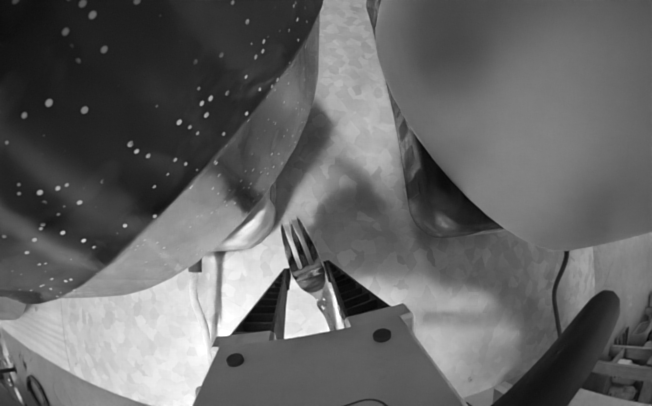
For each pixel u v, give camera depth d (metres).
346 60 0.281
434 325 0.211
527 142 0.084
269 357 0.073
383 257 0.226
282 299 0.150
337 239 0.229
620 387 0.549
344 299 0.136
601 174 0.060
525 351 0.201
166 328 0.201
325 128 0.256
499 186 0.116
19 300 0.050
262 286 0.216
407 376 0.055
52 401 0.697
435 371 0.053
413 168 0.197
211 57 0.051
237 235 0.162
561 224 0.099
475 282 0.221
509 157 0.098
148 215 0.065
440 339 0.207
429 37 0.101
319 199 0.237
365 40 0.292
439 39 0.095
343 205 0.237
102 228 0.054
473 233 0.194
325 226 0.231
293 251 0.225
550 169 0.082
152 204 0.064
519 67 0.067
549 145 0.075
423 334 0.209
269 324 0.113
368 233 0.231
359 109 0.263
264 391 0.057
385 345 0.071
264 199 0.171
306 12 0.081
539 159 0.083
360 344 0.074
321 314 0.212
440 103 0.118
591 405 0.525
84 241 0.050
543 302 0.215
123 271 0.081
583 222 0.086
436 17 0.089
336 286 0.149
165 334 0.200
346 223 0.233
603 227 0.078
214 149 0.072
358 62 0.280
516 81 0.072
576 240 0.104
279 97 0.096
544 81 0.061
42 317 0.184
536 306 0.214
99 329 0.193
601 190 0.064
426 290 0.219
